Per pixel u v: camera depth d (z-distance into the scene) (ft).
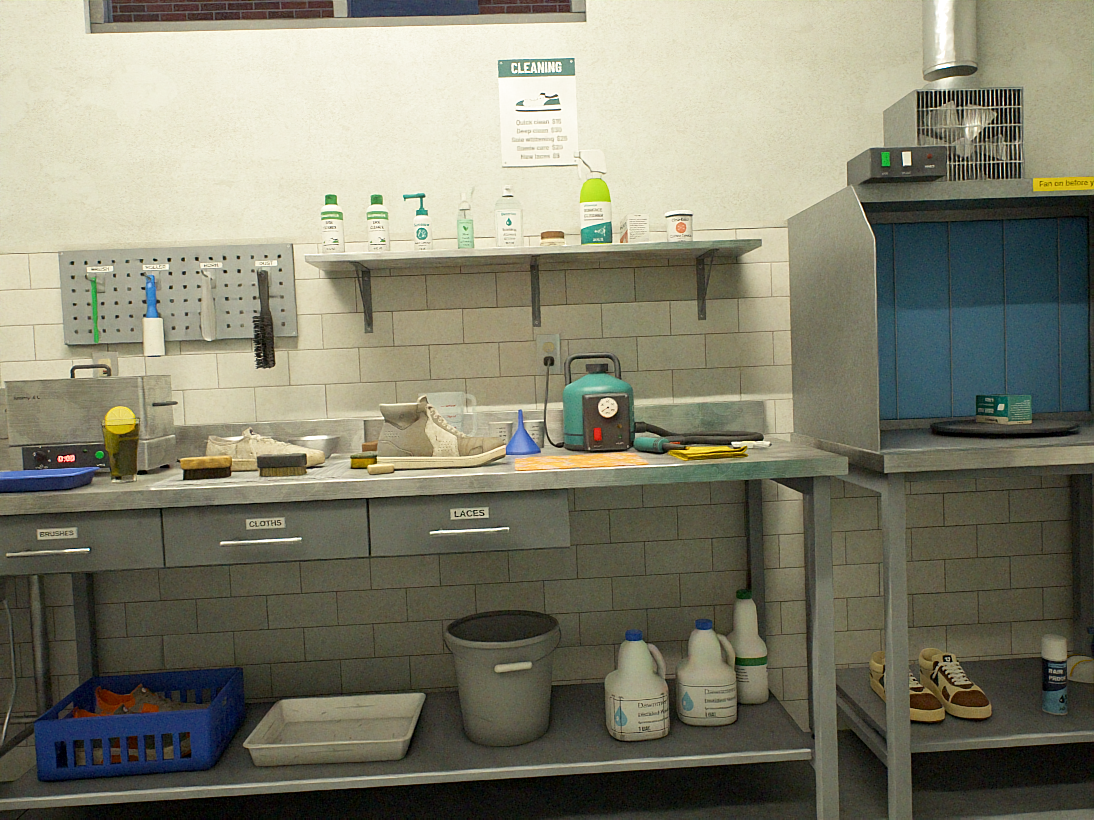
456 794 7.592
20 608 8.133
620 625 8.415
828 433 7.460
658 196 8.266
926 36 7.946
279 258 8.030
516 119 8.156
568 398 7.507
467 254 7.462
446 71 8.117
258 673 8.268
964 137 7.691
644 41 8.192
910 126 7.752
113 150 8.005
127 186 8.026
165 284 7.991
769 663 8.504
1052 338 8.233
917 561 8.528
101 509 6.027
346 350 8.166
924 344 8.176
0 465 7.916
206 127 8.036
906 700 6.506
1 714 8.170
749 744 6.854
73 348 8.045
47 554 5.979
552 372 8.248
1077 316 8.234
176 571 8.186
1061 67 8.395
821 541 6.418
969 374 8.210
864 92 8.314
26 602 8.133
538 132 8.171
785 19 8.246
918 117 8.307
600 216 7.673
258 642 8.254
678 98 8.232
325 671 8.298
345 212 8.132
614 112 8.209
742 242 7.571
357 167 8.118
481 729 7.016
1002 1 8.337
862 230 6.562
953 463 6.304
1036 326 8.220
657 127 8.235
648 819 7.045
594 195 7.663
